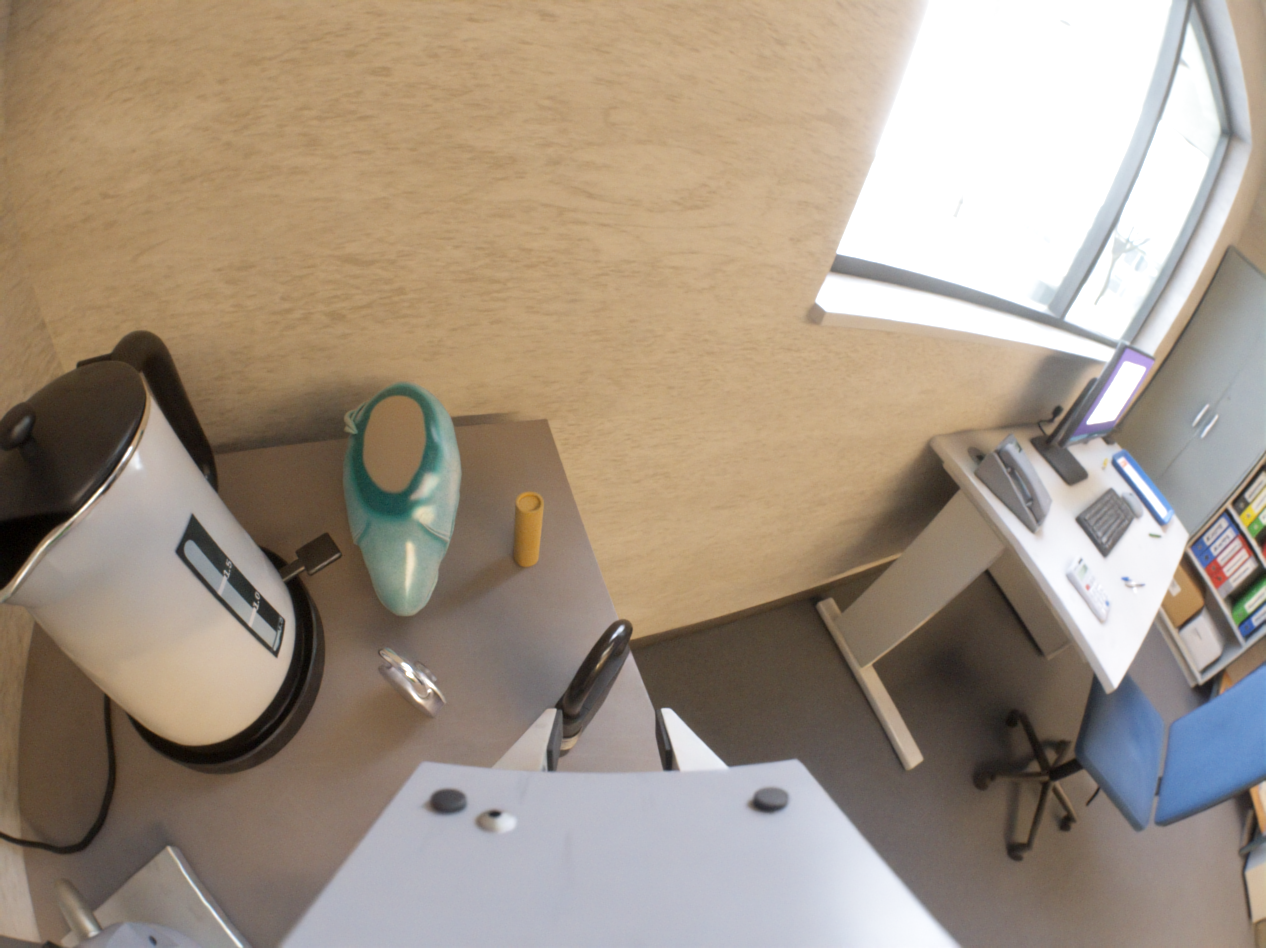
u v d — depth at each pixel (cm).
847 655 136.1
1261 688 46.9
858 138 43.1
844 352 69.2
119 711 19.2
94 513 10.9
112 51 11.8
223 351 36.2
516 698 30.5
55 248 19.2
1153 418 175.4
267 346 38.3
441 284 41.9
